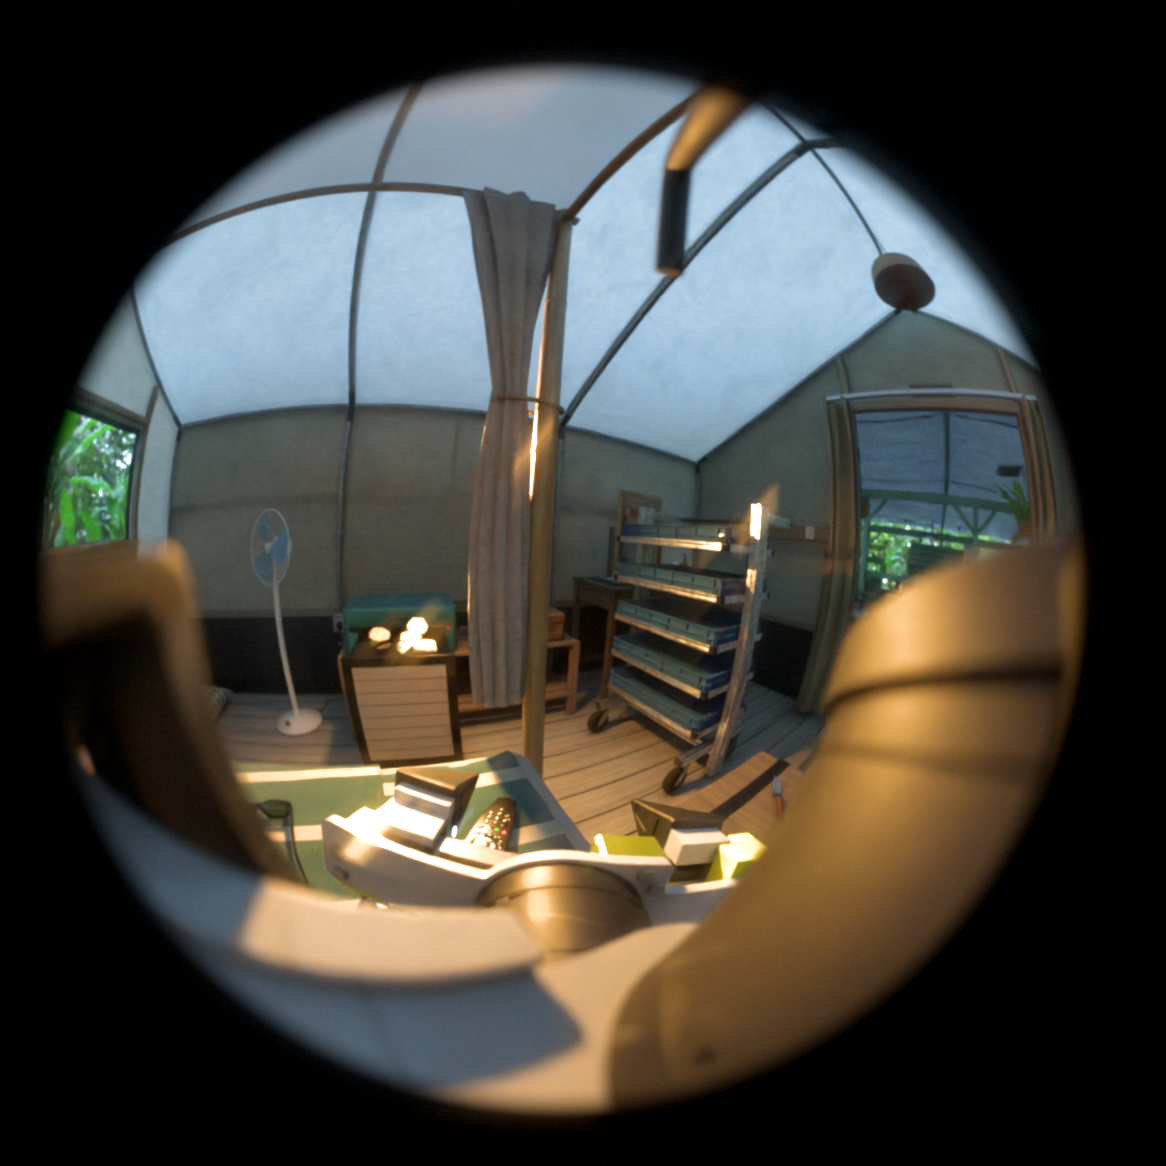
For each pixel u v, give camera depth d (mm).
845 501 1426
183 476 968
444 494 1849
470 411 1777
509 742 1540
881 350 967
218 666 1268
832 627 1523
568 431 2135
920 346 680
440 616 1459
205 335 517
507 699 680
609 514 2384
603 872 69
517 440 593
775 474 2028
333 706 1576
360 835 69
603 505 2344
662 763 1389
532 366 1576
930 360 657
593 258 931
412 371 1418
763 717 1739
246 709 1242
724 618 1461
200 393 791
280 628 1235
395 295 931
